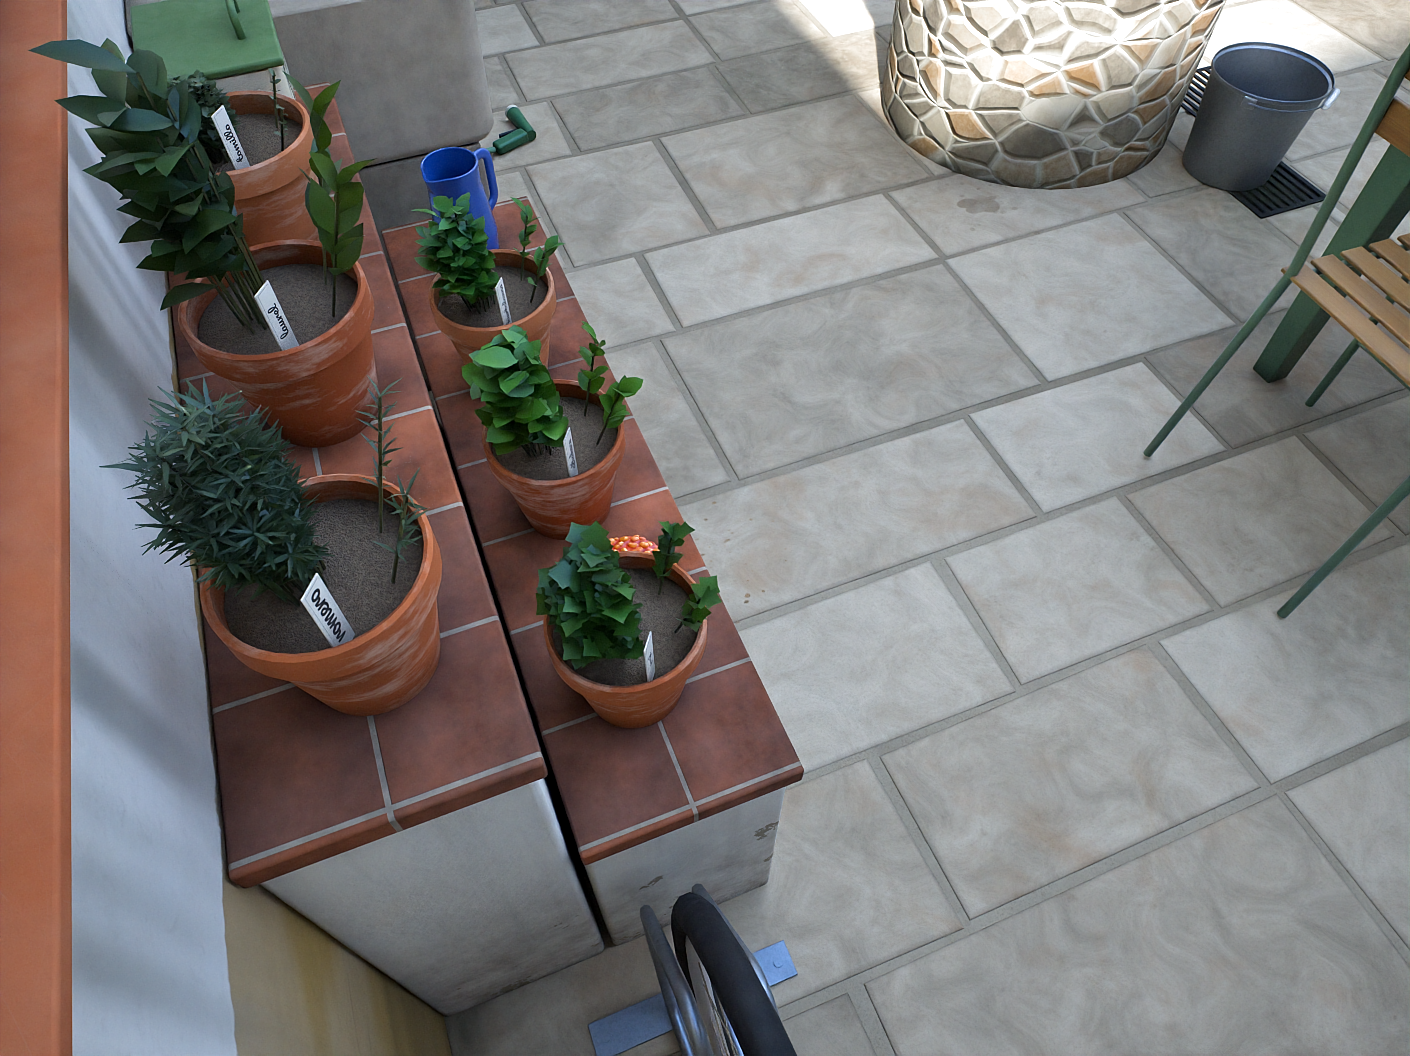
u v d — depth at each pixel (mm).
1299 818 1472
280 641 685
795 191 2432
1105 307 2164
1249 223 2343
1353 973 1338
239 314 850
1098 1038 1292
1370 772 1512
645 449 1301
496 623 840
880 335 2114
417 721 785
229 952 681
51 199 740
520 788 806
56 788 460
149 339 972
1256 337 2103
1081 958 1352
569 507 1132
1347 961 1347
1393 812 1474
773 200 2410
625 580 895
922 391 2012
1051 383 2029
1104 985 1331
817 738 1551
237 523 592
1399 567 1741
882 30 2917
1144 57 2168
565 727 1060
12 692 489
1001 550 1769
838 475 1878
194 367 1032
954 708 1581
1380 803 1482
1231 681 1608
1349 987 1327
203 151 757
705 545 1779
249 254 848
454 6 1435
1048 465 1889
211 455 559
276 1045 712
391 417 986
